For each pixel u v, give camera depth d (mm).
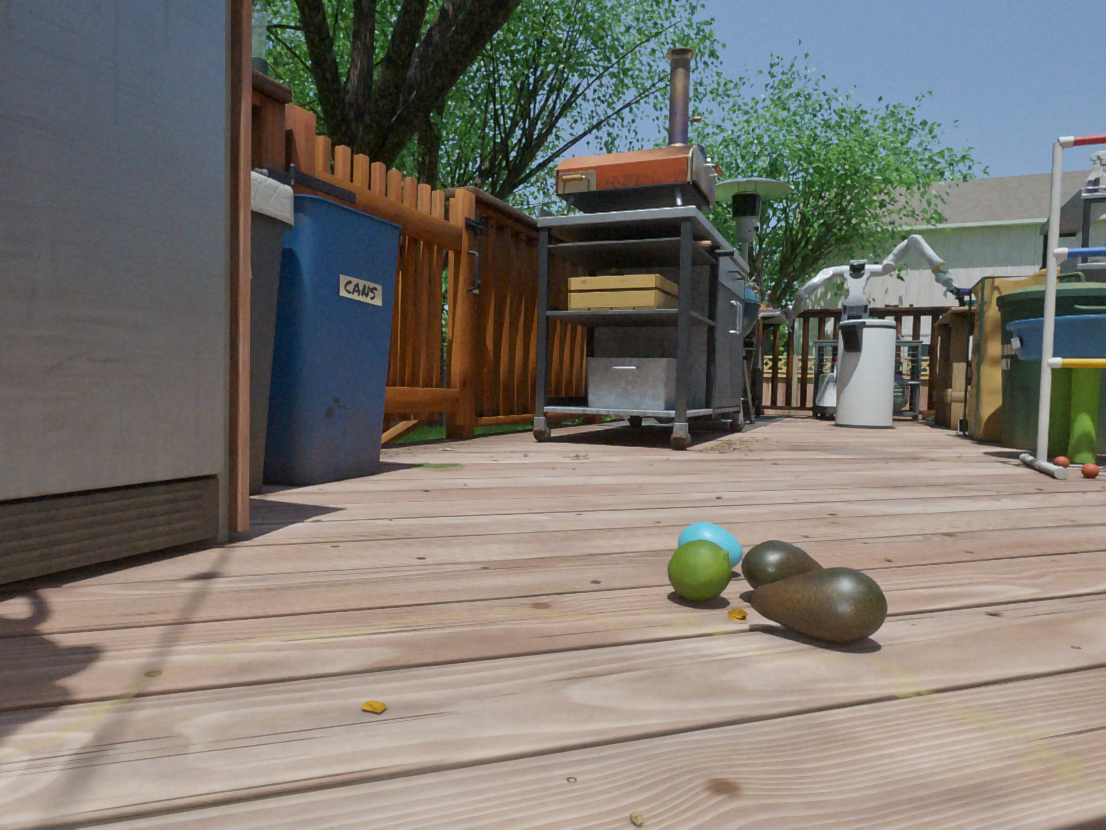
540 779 416
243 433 996
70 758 426
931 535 1164
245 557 919
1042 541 1141
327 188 2131
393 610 719
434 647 622
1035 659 626
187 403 907
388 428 3180
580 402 3308
